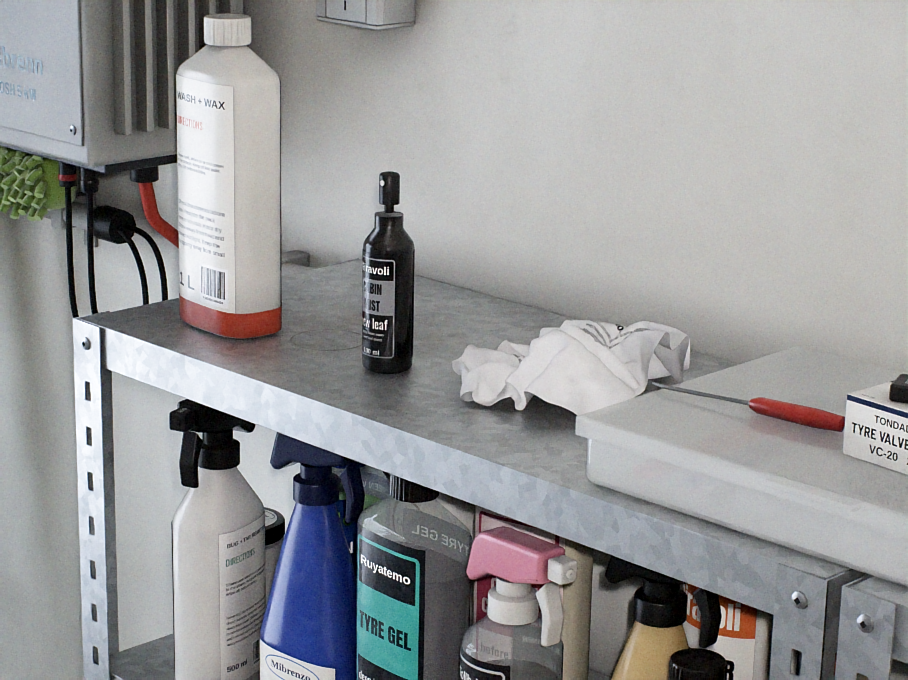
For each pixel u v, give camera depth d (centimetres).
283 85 194.0
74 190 212.2
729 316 161.9
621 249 168.5
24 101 187.3
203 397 159.6
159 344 162.9
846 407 126.8
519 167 174.7
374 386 153.7
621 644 176.4
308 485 159.3
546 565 141.9
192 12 184.6
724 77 158.1
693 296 164.1
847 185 152.0
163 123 185.9
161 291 206.0
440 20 178.1
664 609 139.0
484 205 178.4
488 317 172.1
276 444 161.3
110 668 176.5
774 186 156.7
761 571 124.1
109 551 177.0
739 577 125.4
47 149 186.5
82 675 236.8
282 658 163.2
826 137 152.6
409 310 156.0
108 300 219.9
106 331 167.1
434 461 142.5
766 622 148.4
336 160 190.7
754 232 158.7
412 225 185.2
